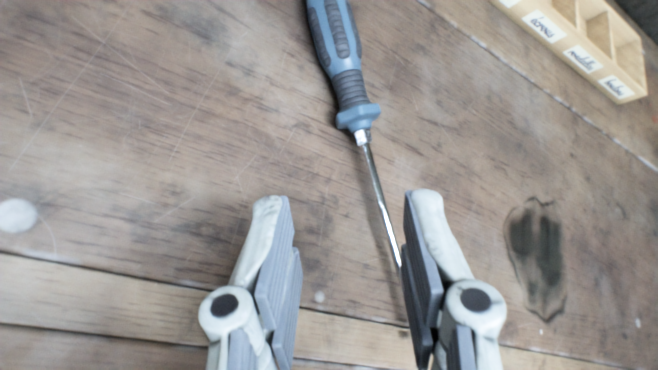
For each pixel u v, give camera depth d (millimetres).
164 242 194
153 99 206
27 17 183
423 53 332
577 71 481
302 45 265
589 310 388
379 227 269
